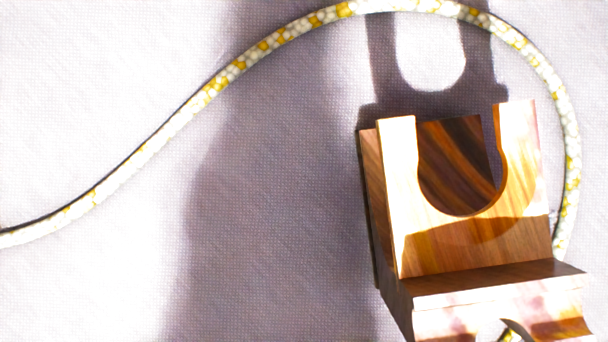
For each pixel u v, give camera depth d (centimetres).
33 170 31.0
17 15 30.6
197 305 31.3
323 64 30.9
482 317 20.6
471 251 22.4
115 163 31.0
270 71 30.8
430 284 21.1
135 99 30.9
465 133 28.8
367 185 28.6
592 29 30.9
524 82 31.0
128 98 30.8
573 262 31.4
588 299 31.4
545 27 30.9
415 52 30.9
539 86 31.0
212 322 31.3
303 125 31.0
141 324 31.3
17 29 30.7
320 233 31.2
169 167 31.0
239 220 31.1
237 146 31.0
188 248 31.2
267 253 31.2
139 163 30.4
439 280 21.4
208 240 31.2
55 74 30.8
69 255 31.1
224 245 31.2
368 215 30.5
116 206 31.1
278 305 31.3
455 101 31.0
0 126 30.9
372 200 28.1
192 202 31.1
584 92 31.0
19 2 30.6
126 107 30.9
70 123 30.9
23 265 31.2
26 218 31.1
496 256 22.4
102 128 30.9
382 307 31.4
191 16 30.7
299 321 31.4
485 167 28.5
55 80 30.8
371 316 31.4
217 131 30.9
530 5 30.8
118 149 30.9
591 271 31.4
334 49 30.8
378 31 30.8
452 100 31.0
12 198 31.0
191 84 30.8
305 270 31.3
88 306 31.3
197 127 30.9
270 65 30.8
